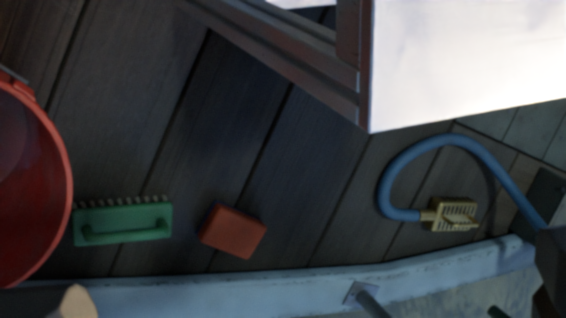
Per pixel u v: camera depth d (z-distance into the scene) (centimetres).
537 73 48.2
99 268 99.4
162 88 92.5
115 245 99.0
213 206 102.4
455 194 124.6
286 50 54.0
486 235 133.0
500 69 46.4
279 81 99.7
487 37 44.8
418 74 43.5
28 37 81.8
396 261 121.7
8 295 6.1
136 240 91.3
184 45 91.3
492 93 47.0
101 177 93.8
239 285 105.5
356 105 44.7
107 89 89.2
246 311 108.2
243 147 101.6
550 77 48.9
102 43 86.4
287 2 80.1
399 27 41.5
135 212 93.9
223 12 67.2
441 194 123.0
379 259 123.0
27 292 6.1
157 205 95.1
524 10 45.3
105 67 87.9
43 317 5.7
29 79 84.0
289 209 109.7
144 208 94.3
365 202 116.0
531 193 132.1
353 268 116.9
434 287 125.1
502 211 132.3
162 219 95.5
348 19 43.7
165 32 89.5
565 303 5.5
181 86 93.5
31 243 72.2
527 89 48.4
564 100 127.8
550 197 127.8
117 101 90.4
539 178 131.4
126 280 98.7
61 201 69.6
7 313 5.8
